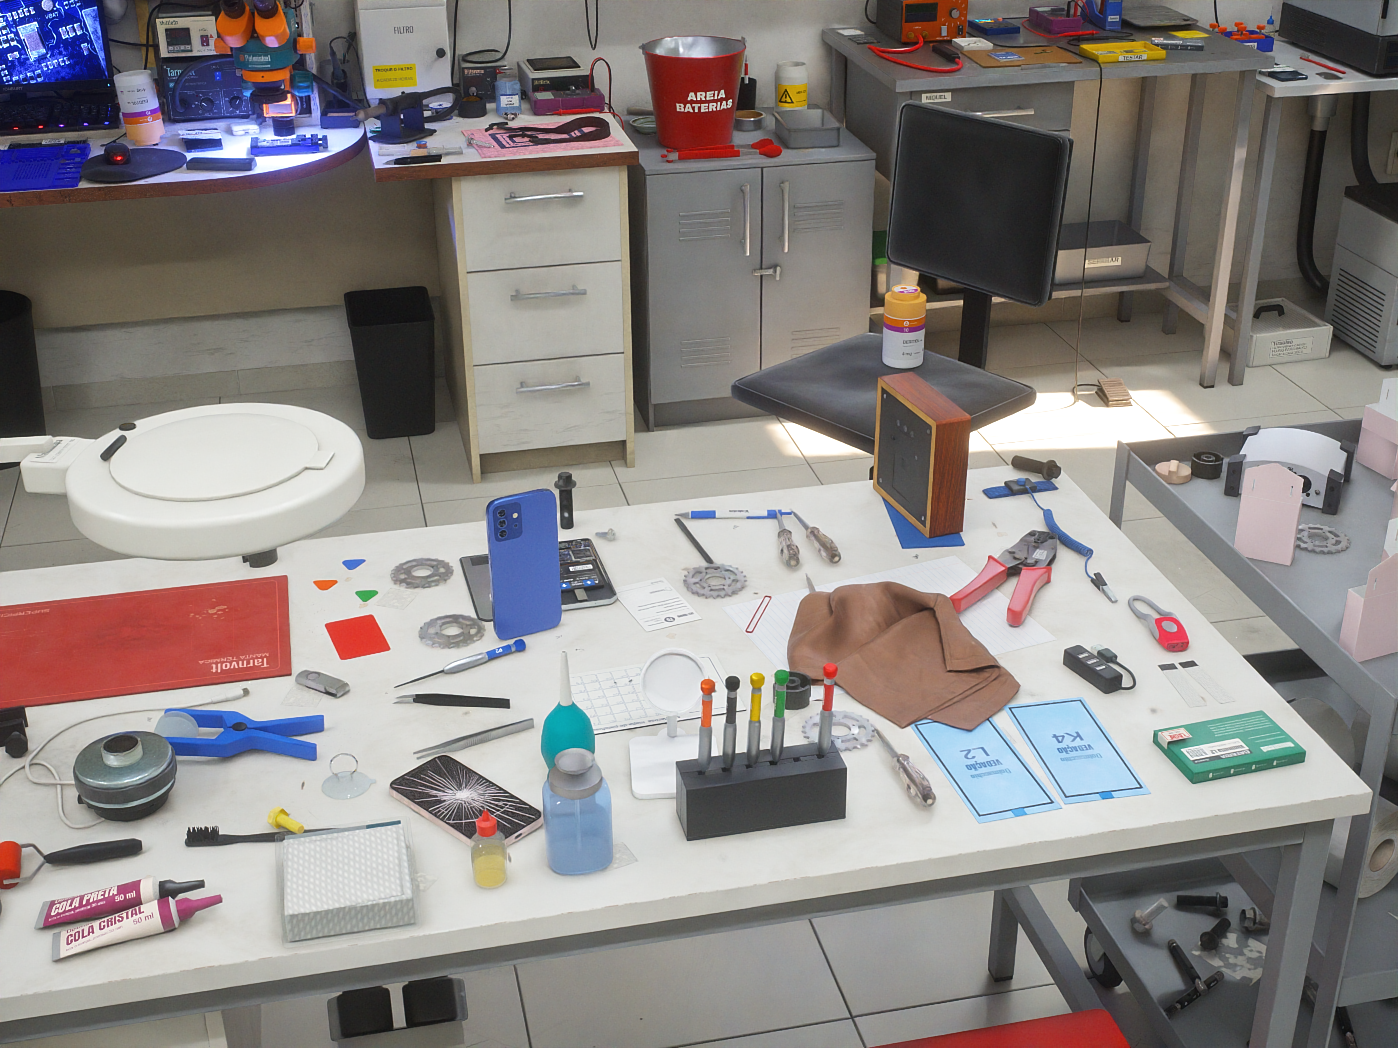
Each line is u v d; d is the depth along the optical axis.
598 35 4.384
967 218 3.431
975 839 1.582
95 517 1.112
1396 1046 2.286
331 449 1.187
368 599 1.978
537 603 1.896
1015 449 4.252
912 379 2.142
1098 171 4.847
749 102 4.449
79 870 1.551
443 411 4.482
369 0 4.012
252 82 3.729
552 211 3.859
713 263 4.179
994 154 3.351
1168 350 4.821
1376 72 4.250
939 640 1.871
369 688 1.814
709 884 1.528
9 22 3.935
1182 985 2.391
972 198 3.411
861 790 1.649
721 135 4.181
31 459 1.176
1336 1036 2.303
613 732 1.739
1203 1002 2.361
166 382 4.527
